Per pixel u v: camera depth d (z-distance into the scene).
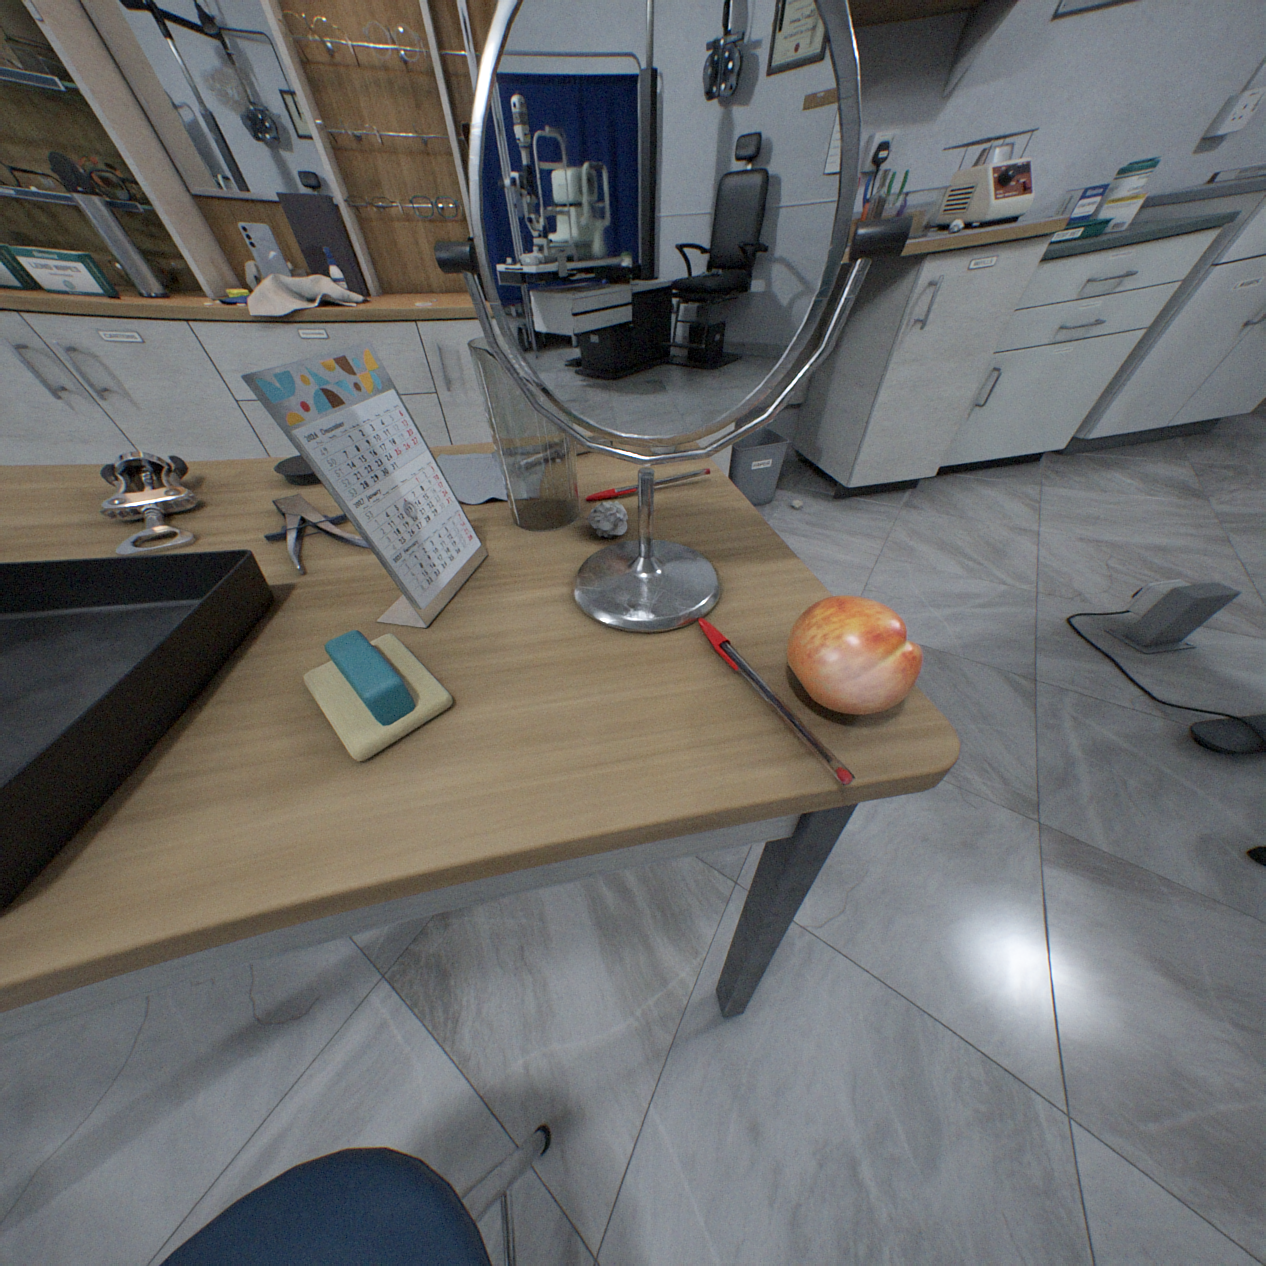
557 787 0.246
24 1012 0.291
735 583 0.383
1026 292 1.754
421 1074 0.722
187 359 1.452
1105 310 1.857
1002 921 0.847
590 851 0.237
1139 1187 0.659
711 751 0.260
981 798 1.013
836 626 0.243
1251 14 1.840
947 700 1.213
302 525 0.461
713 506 0.491
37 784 0.225
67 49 1.274
